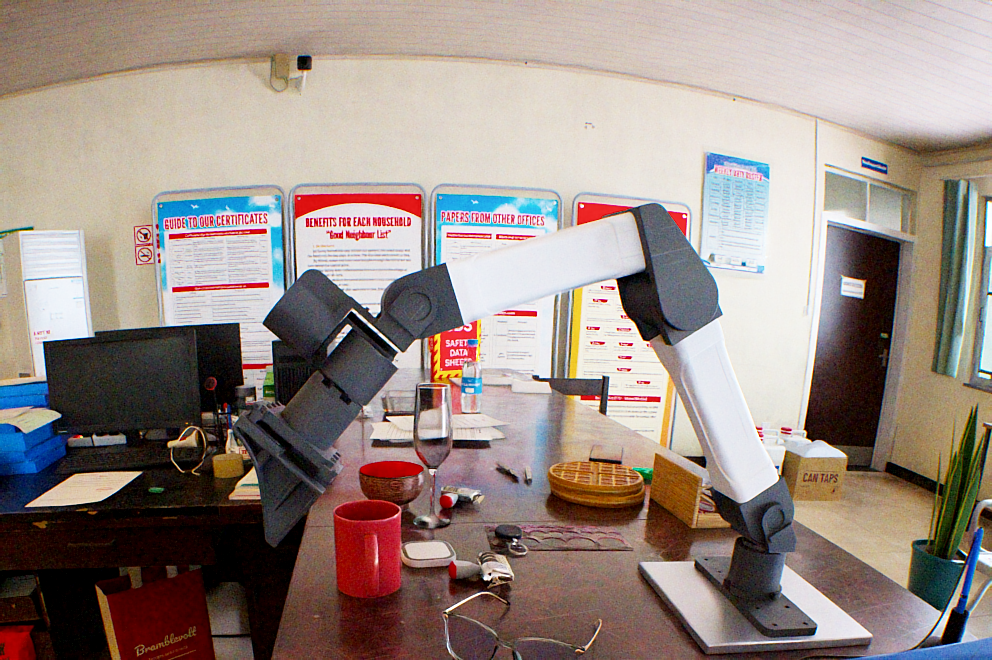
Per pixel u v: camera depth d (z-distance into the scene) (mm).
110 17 2528
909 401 4526
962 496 2343
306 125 3619
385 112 3625
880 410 4819
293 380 1775
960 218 3443
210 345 2015
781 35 2515
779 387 4524
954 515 2391
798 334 4369
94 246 3781
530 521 996
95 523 1417
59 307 3401
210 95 3481
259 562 1756
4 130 3384
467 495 1061
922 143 3556
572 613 707
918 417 4438
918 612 690
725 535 943
